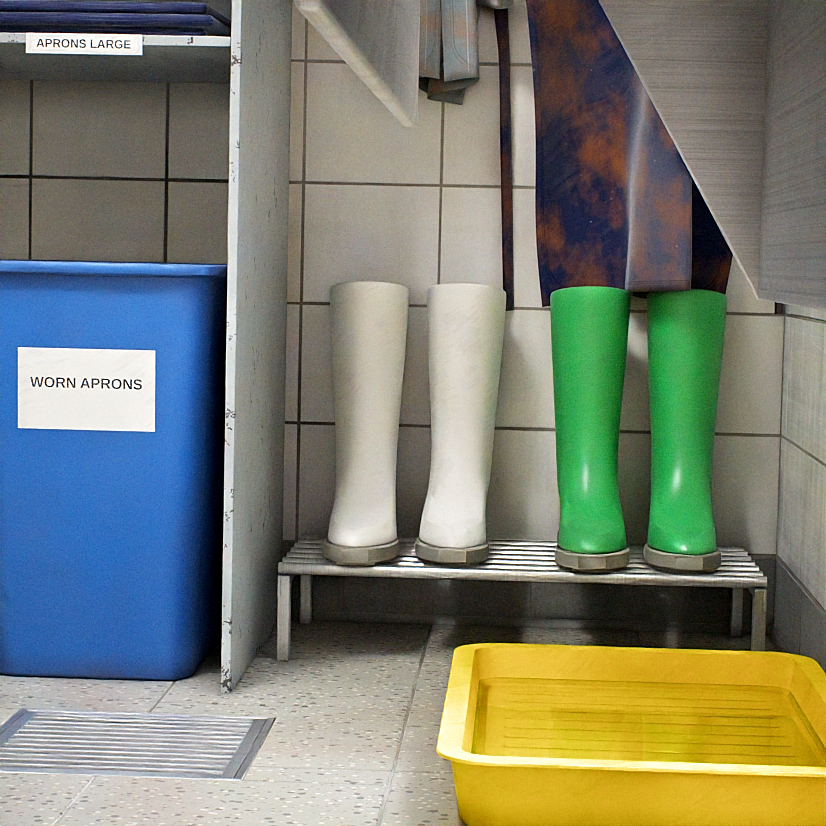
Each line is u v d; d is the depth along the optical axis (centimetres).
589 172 303.4
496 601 308.8
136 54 251.3
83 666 263.2
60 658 263.2
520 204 304.5
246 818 200.1
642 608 307.8
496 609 308.9
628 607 307.9
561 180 302.6
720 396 305.0
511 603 308.7
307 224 306.3
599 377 289.7
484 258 305.3
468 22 291.0
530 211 304.5
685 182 284.5
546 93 298.3
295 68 304.7
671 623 307.7
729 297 303.9
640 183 291.1
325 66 304.5
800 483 282.2
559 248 304.1
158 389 258.7
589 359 289.5
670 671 249.8
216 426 271.7
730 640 301.1
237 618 261.2
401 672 272.3
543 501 307.4
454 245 305.4
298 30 304.3
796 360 289.6
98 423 259.5
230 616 255.7
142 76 295.9
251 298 266.6
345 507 285.4
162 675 262.9
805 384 279.8
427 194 305.1
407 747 230.6
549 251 303.9
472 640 296.5
